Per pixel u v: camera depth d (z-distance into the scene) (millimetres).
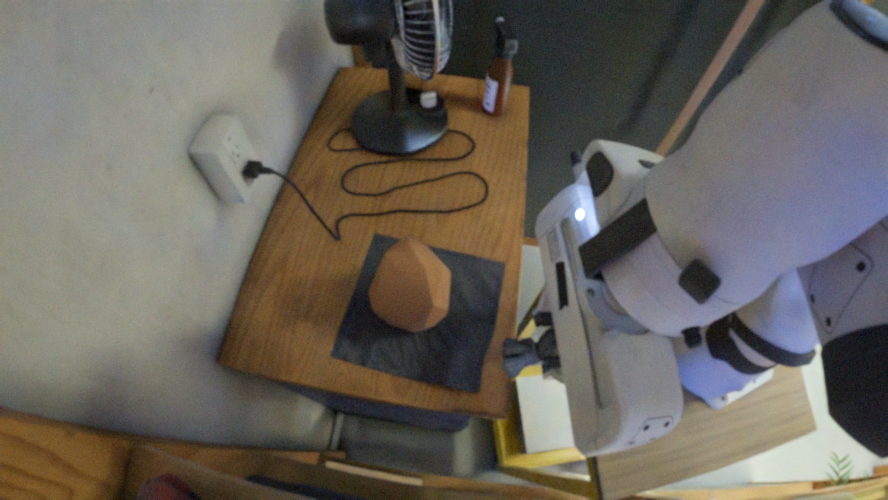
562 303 290
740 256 143
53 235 268
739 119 124
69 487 240
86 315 318
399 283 506
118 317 366
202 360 546
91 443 275
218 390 597
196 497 286
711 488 1125
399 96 746
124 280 372
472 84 897
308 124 821
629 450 513
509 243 700
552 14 828
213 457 502
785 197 114
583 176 297
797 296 363
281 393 874
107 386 349
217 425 596
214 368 582
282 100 681
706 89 863
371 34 573
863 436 114
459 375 585
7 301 222
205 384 557
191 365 517
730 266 148
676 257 162
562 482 646
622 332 227
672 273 167
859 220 103
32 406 245
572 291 279
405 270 492
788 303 368
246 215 634
